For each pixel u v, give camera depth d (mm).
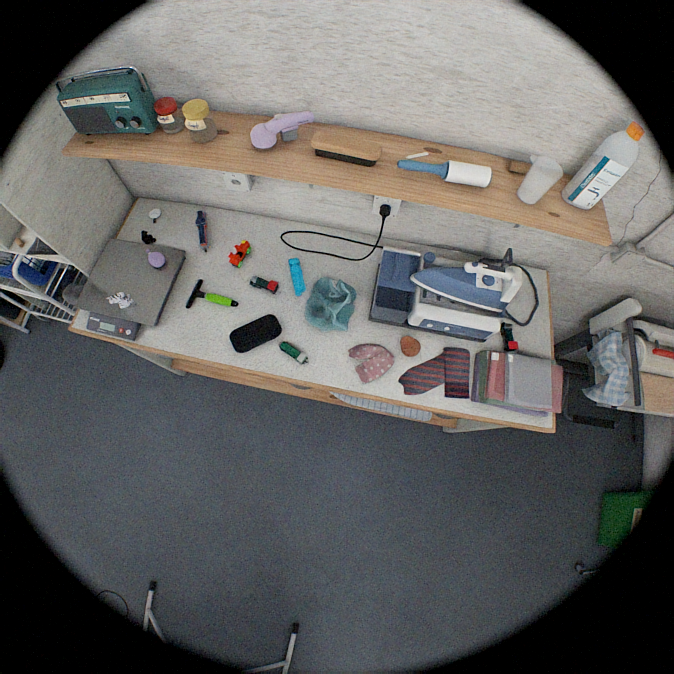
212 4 576
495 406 989
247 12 590
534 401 896
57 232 955
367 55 642
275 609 1441
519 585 1483
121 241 1145
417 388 1004
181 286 1129
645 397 977
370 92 722
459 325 969
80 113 721
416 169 731
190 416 1796
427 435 1789
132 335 1033
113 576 1447
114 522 1561
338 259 1185
